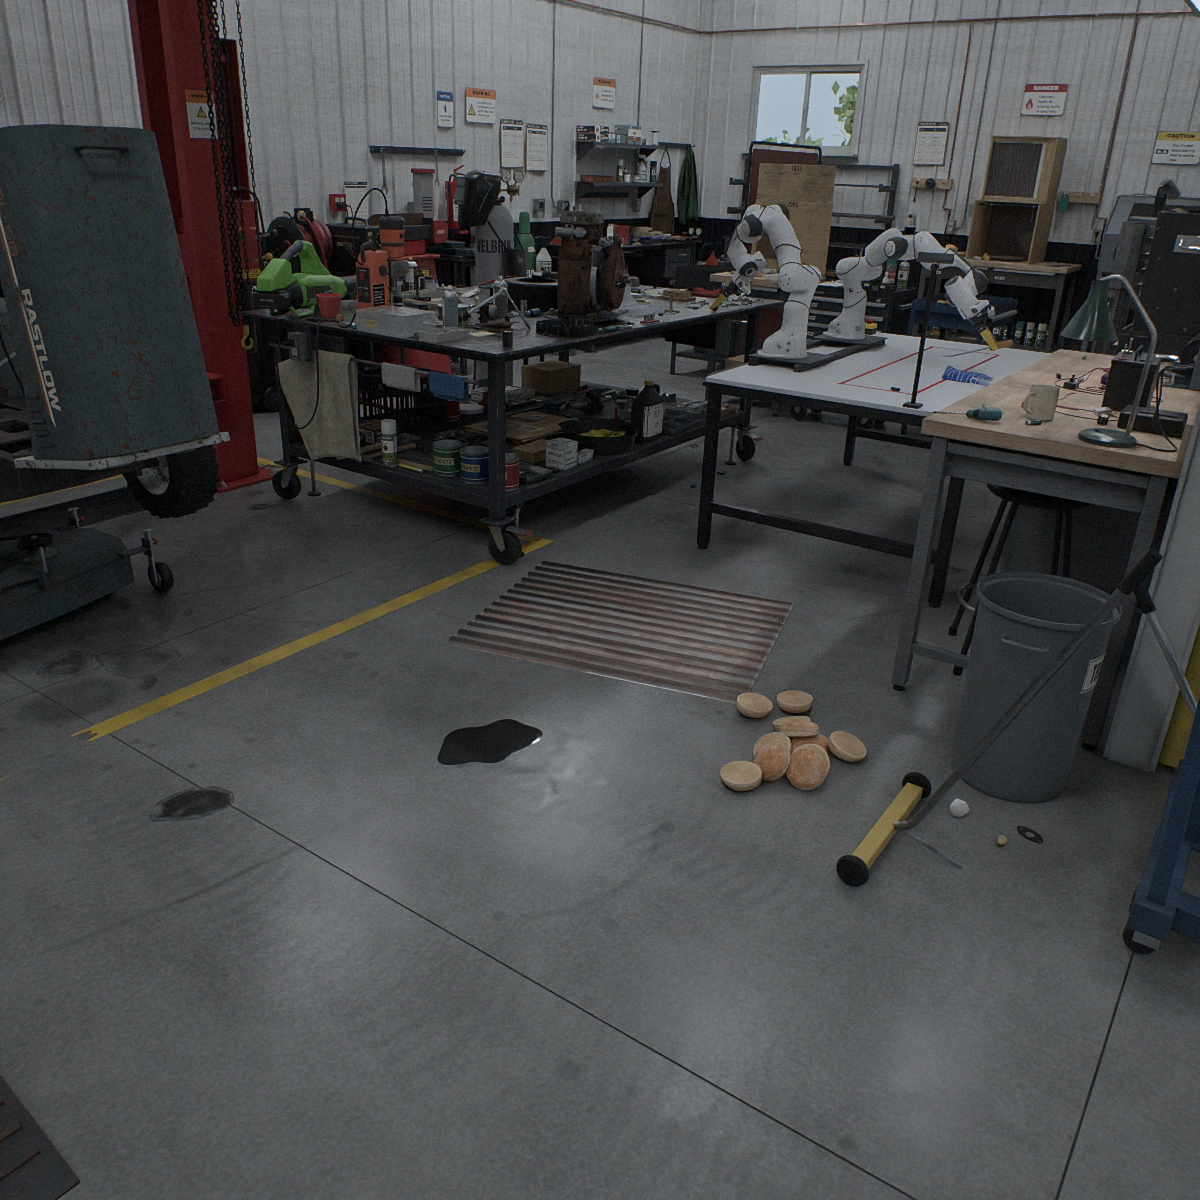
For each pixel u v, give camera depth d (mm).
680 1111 1799
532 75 8452
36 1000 1979
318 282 4519
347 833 2511
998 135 8706
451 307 4081
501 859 2438
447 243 7627
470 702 3140
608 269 4365
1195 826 2311
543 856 2454
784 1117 1794
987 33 8829
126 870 2351
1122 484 2753
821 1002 2048
